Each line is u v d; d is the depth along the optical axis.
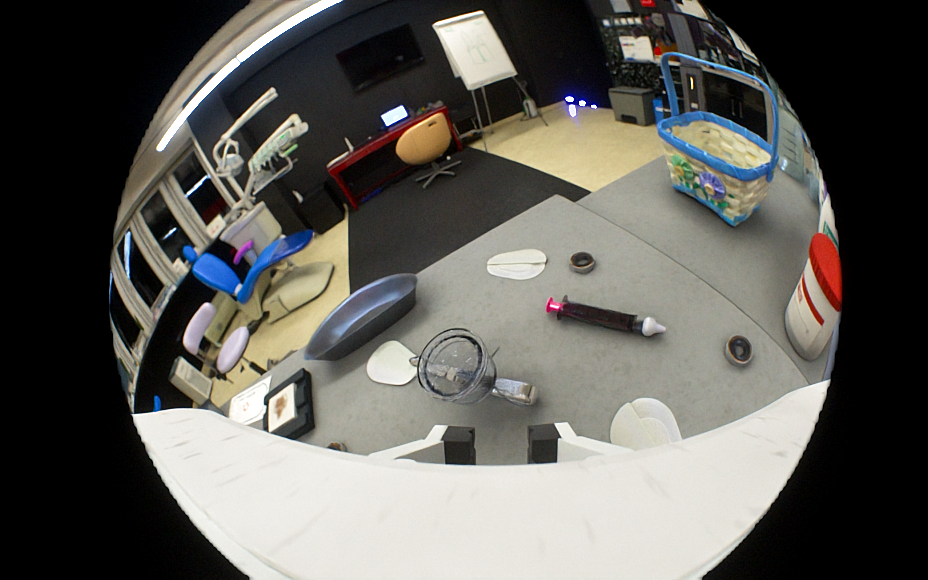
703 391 0.174
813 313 0.113
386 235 2.665
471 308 0.338
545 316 0.291
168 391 1.583
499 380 0.233
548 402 0.228
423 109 3.477
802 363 0.133
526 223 0.418
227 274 2.275
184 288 2.375
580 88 3.890
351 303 0.394
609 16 1.920
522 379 0.252
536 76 3.546
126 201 0.999
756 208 0.256
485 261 0.390
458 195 2.692
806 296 0.126
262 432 0.052
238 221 2.247
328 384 0.334
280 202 3.079
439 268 0.417
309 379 0.347
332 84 2.799
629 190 0.419
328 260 2.843
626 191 0.420
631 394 0.203
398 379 0.299
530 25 2.965
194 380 1.886
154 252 1.939
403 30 2.592
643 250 0.300
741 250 0.256
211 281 2.052
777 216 0.252
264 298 2.412
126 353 1.026
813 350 0.116
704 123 0.310
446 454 0.079
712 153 0.331
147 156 1.246
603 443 0.066
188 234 2.498
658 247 0.318
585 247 0.339
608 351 0.238
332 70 2.675
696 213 0.328
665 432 0.168
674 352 0.209
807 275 0.125
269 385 0.376
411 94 3.327
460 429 0.090
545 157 2.662
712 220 0.308
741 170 0.203
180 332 2.061
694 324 0.216
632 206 0.389
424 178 3.472
